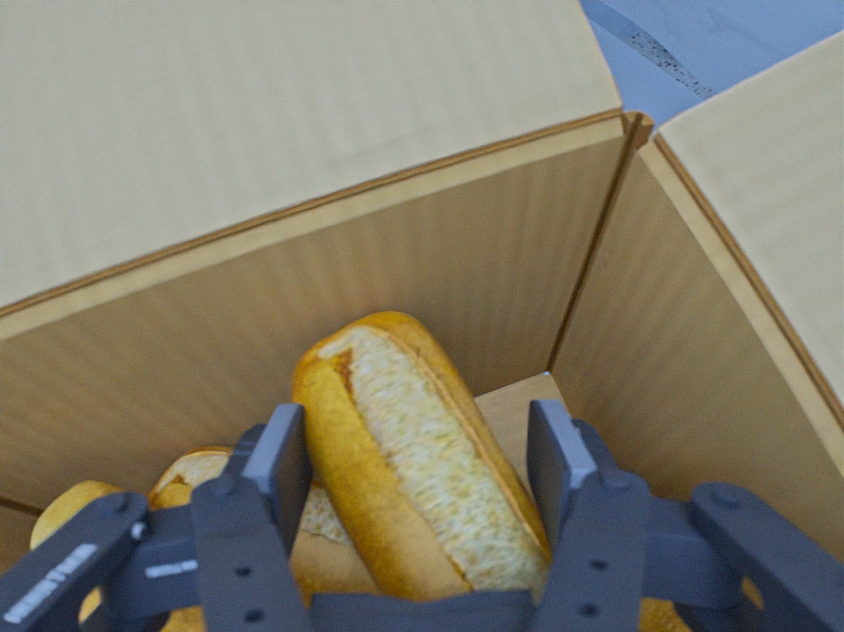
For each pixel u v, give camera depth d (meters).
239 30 0.121
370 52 0.123
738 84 0.125
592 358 0.206
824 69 0.118
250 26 0.122
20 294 0.113
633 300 0.162
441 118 0.123
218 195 0.118
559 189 0.143
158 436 0.183
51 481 0.184
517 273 0.173
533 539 0.134
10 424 0.146
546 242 0.163
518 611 0.080
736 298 0.118
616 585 0.075
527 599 0.083
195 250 0.120
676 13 0.329
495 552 0.128
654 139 0.131
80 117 0.117
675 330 0.146
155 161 0.117
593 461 0.126
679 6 0.324
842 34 0.119
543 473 0.134
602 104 0.128
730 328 0.123
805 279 0.109
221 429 0.195
